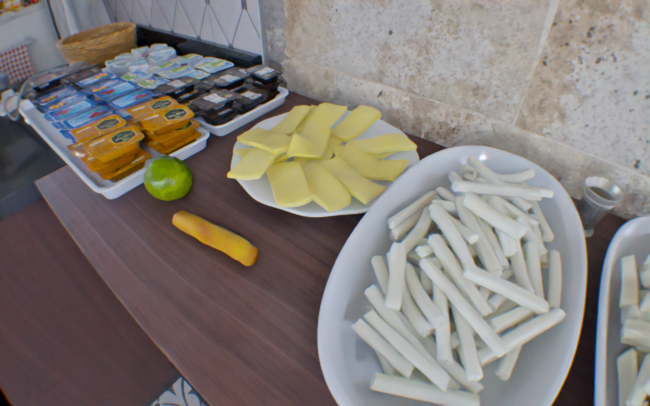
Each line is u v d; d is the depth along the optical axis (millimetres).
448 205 322
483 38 391
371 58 503
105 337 647
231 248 313
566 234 318
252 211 382
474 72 420
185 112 455
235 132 518
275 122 502
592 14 305
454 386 214
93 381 658
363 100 552
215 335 267
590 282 309
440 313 225
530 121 405
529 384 215
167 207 384
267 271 318
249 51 646
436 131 498
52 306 524
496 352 210
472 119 455
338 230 361
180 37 738
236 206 388
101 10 913
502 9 360
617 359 223
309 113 511
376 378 212
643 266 291
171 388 950
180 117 445
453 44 417
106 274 308
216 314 282
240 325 275
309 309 288
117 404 745
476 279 244
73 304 559
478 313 233
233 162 414
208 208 384
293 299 295
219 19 651
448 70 439
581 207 348
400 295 245
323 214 346
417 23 432
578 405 221
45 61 1475
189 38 723
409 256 302
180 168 364
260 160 400
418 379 228
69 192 401
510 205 320
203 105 465
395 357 220
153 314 279
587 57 330
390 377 214
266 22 594
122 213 374
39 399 547
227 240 317
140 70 621
